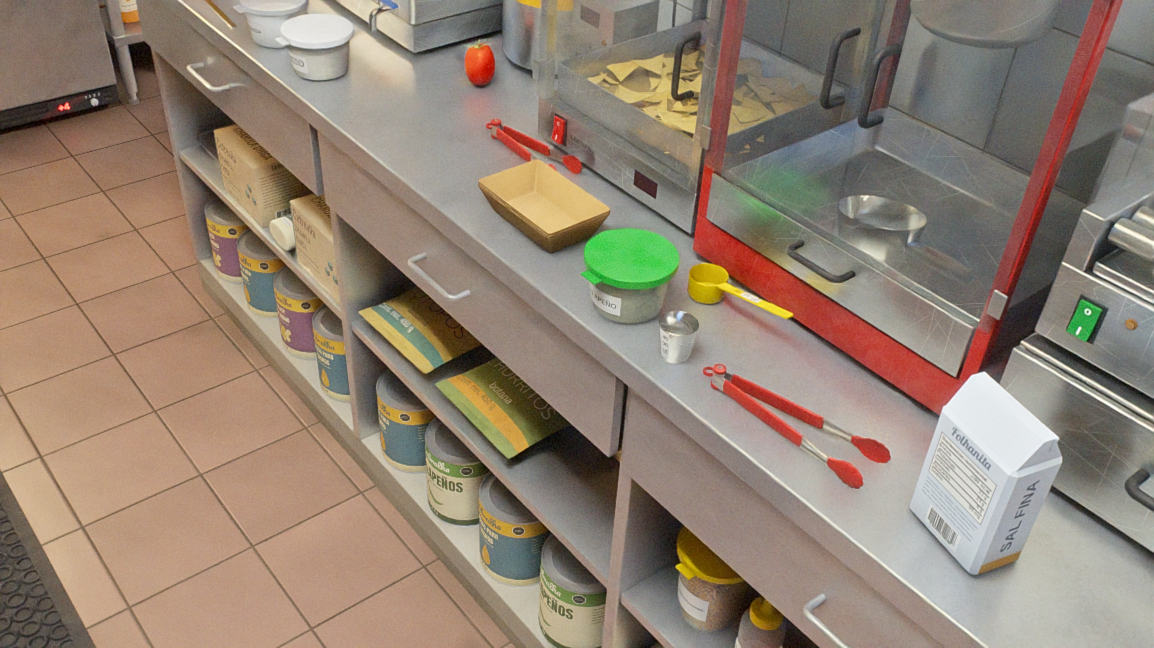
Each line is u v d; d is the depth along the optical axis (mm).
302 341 2513
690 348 1331
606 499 1809
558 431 1932
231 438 2474
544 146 1710
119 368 2643
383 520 2303
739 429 1254
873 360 1321
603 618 1890
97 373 2626
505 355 1619
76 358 2665
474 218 1579
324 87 1881
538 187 1623
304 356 2540
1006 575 1105
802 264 1305
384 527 2288
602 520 1773
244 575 2176
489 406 1896
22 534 2228
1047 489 1048
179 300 2863
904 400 1307
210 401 2566
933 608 1072
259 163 2316
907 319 1250
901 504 1174
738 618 1634
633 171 1600
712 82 1407
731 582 1515
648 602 1649
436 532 2183
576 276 1477
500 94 1892
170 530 2258
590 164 1679
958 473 1076
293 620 2098
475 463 2062
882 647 1172
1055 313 1129
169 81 2535
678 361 1338
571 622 1890
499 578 2055
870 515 1160
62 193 3239
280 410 2552
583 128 1660
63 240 3051
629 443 1431
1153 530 1107
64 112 3531
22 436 2451
